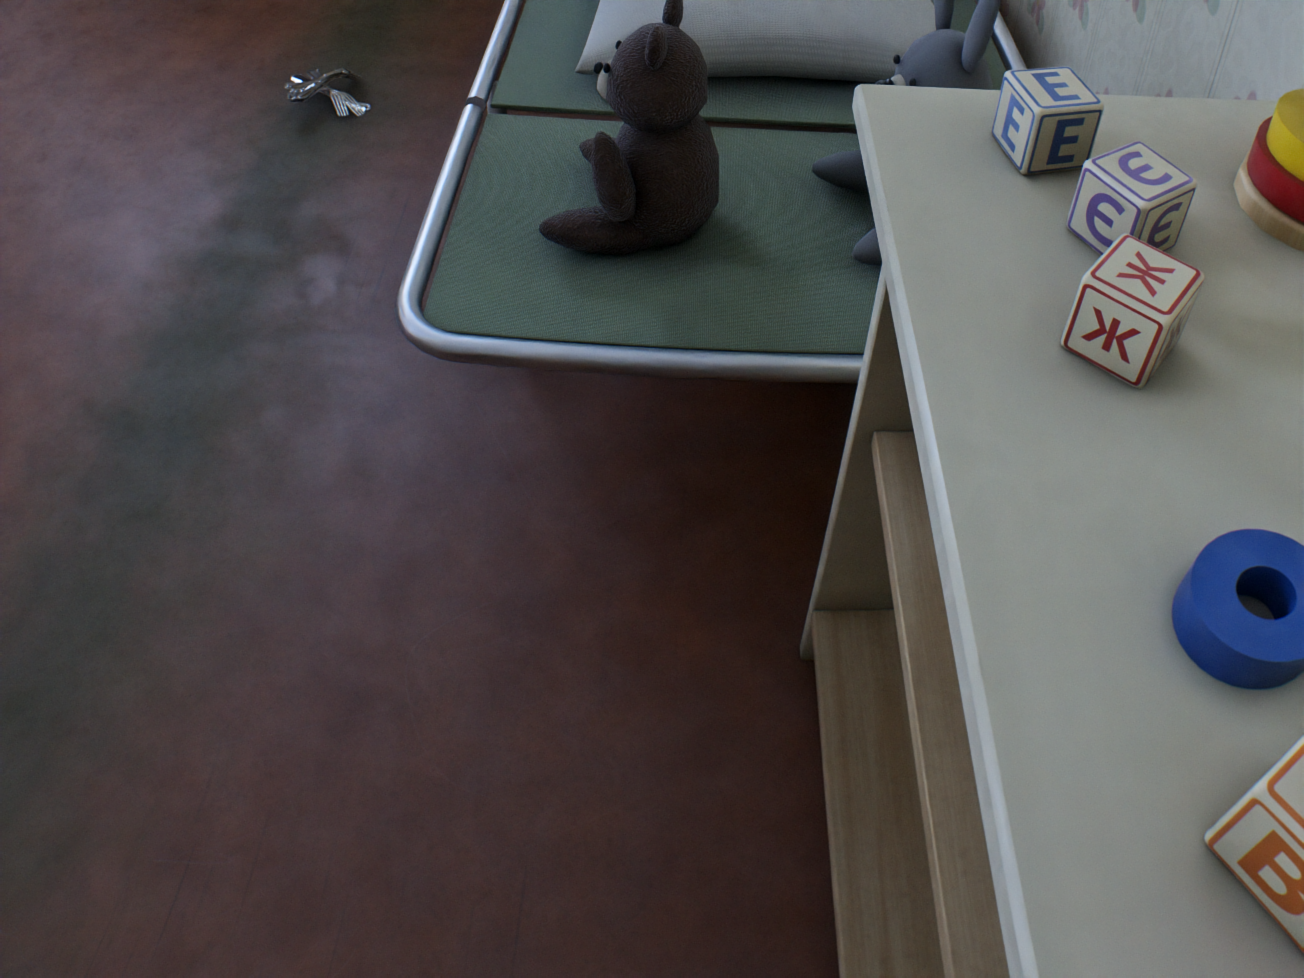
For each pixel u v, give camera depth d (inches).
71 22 65.80
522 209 36.25
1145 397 15.22
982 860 16.33
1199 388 15.40
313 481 37.26
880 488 25.42
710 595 35.18
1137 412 14.93
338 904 23.07
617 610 34.18
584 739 29.33
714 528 37.97
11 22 64.78
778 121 42.77
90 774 24.84
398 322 30.64
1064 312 16.92
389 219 52.35
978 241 18.49
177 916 22.11
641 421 42.54
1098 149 21.42
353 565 34.14
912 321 16.54
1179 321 15.33
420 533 36.00
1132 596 11.93
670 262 34.58
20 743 25.19
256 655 29.88
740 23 43.42
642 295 33.03
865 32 43.99
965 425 14.61
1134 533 12.87
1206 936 7.98
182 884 22.79
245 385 41.02
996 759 9.88
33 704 26.29
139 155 54.02
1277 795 8.03
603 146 32.52
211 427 38.60
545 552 36.09
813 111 43.58
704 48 43.22
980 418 14.75
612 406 43.12
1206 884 8.42
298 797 25.66
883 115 21.97
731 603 34.94
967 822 17.09
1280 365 15.86
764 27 43.53
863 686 28.68
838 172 38.12
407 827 25.51
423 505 37.20
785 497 39.62
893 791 25.38
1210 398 15.20
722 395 44.31
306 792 25.86
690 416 43.06
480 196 36.63
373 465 38.53
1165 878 8.50
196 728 26.92
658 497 39.07
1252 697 10.45
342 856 24.30
